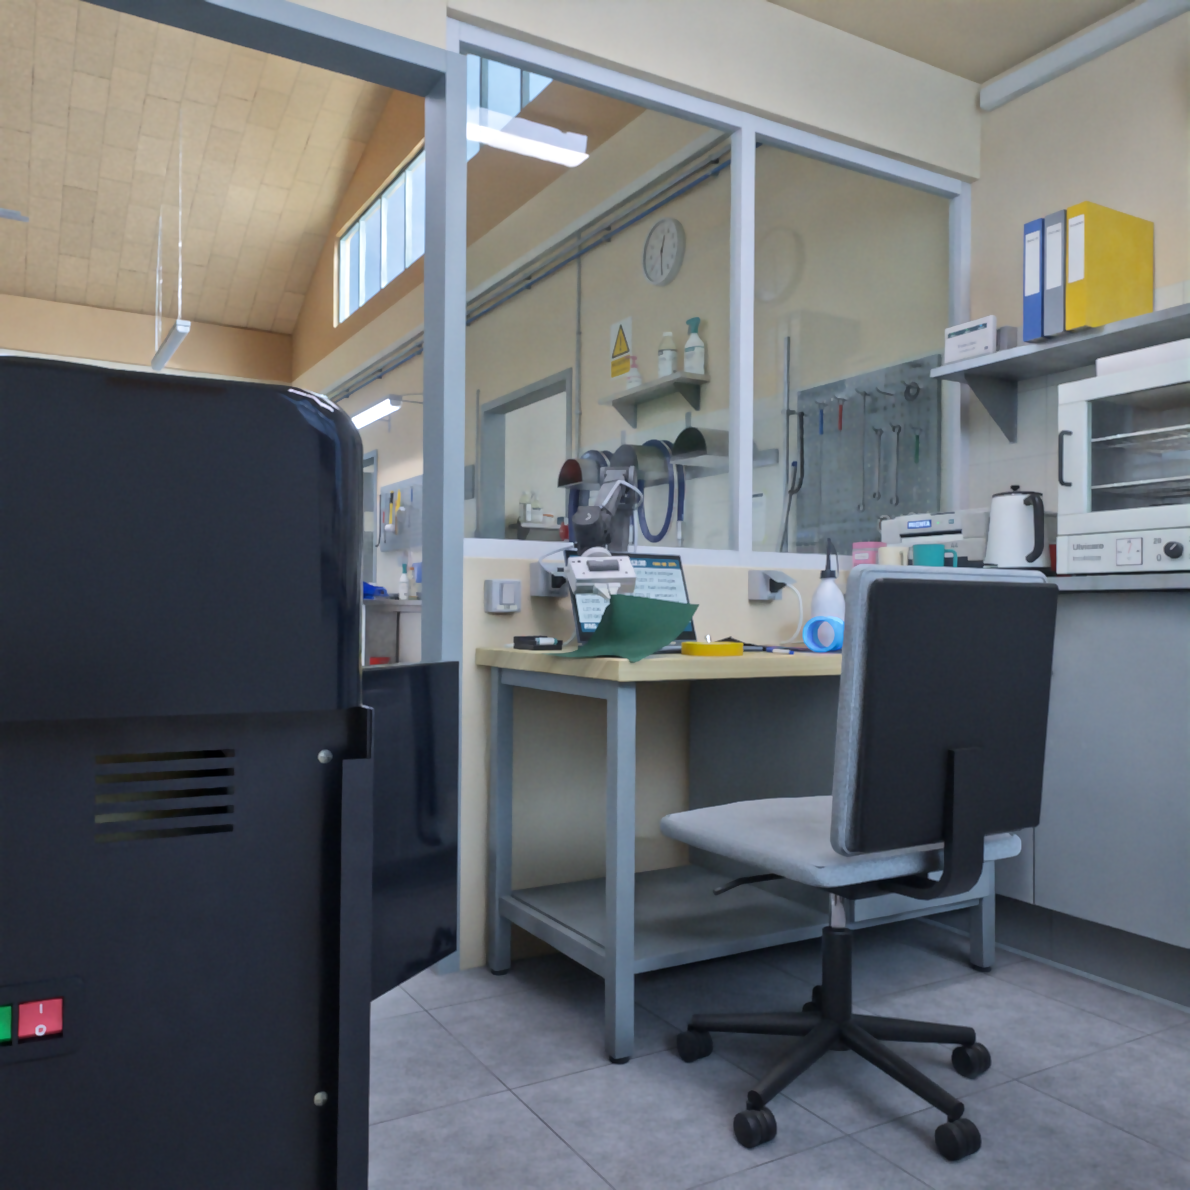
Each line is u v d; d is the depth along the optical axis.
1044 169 3.048
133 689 0.450
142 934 0.477
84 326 9.890
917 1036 1.807
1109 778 2.226
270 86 7.958
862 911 2.140
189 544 0.460
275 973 0.503
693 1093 1.758
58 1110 0.462
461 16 2.378
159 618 0.454
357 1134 0.493
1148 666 2.154
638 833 2.590
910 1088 1.630
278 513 0.476
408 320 7.786
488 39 2.429
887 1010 2.133
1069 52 2.935
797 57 2.865
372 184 8.574
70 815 0.465
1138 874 2.168
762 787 2.386
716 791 2.538
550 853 2.463
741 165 2.811
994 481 3.184
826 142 2.966
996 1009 2.145
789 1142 1.600
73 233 9.132
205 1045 0.489
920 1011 2.130
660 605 1.988
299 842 0.508
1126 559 2.272
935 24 2.922
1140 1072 1.860
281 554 0.477
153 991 0.479
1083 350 2.748
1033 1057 1.916
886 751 1.481
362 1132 0.494
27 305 9.651
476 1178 1.492
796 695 2.288
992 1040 1.990
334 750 0.515
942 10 2.855
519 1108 1.701
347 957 0.491
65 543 0.439
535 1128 1.636
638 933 2.053
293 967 0.506
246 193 9.060
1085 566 2.359
